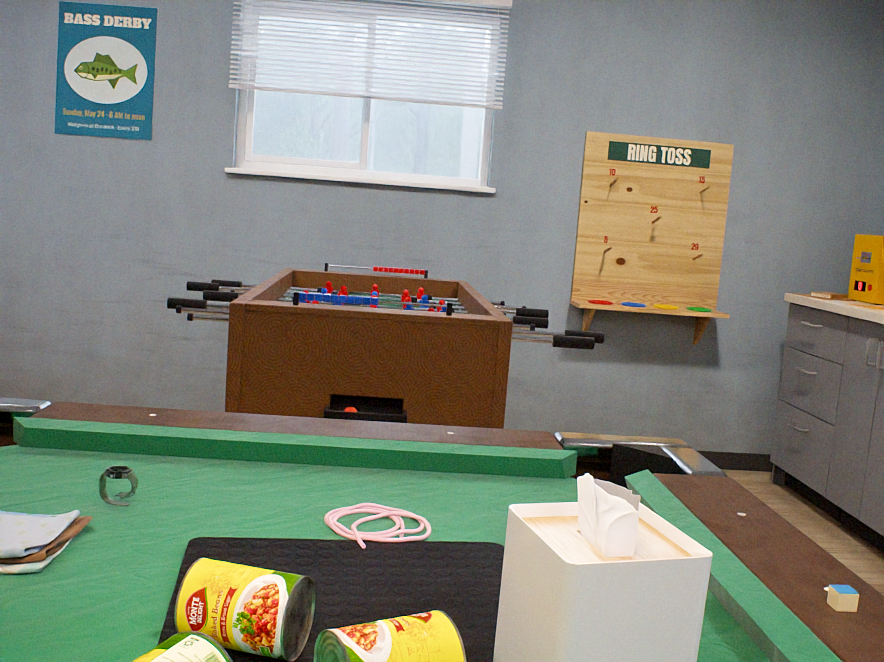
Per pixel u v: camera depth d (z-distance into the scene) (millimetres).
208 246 4268
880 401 3435
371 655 696
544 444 1508
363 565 1032
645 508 819
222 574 799
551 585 703
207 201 4240
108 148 4180
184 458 1409
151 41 4124
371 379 2464
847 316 3727
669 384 4496
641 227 4364
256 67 4125
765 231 4424
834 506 3877
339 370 2456
